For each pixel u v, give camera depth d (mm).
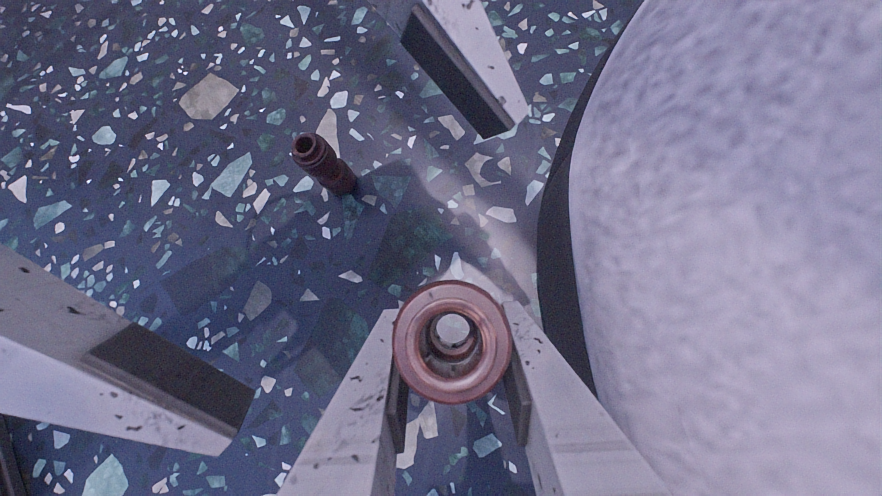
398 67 284
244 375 240
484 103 74
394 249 245
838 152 66
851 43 65
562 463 53
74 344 62
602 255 94
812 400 66
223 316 254
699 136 76
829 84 66
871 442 62
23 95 355
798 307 68
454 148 257
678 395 79
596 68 111
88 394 60
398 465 209
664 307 81
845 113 66
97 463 241
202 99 312
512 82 72
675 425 79
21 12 392
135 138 313
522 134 251
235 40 324
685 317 78
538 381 67
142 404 63
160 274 272
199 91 315
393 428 68
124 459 239
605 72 99
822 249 68
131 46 346
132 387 63
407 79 280
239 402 77
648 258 83
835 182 67
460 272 233
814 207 68
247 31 324
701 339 76
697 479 74
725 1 75
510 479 198
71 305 68
